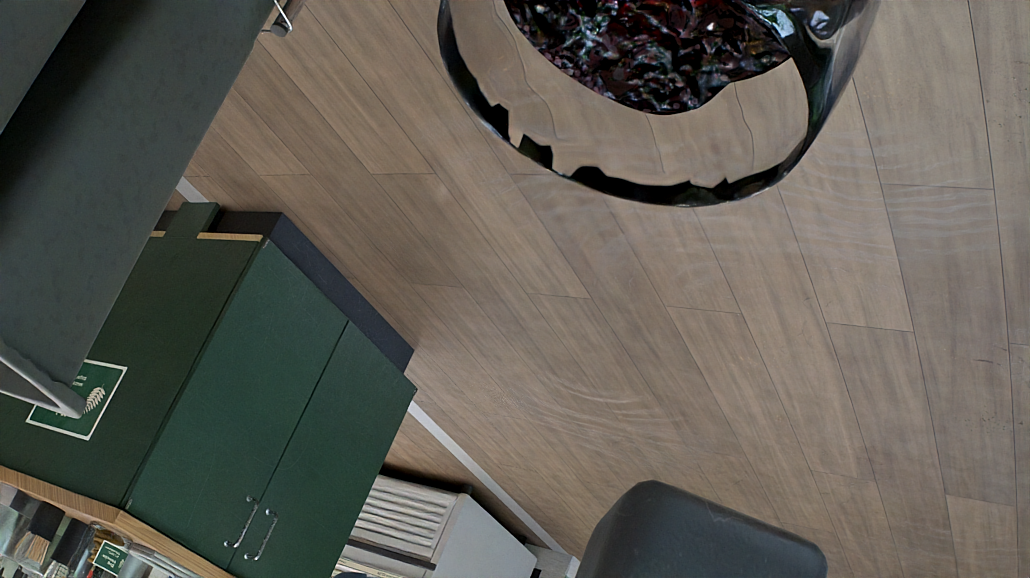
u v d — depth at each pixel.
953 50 1.239
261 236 2.539
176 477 2.419
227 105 2.227
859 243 1.707
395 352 3.028
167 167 1.377
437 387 3.308
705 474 2.996
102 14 1.312
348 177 2.301
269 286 2.557
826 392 2.232
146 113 1.318
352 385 2.845
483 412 3.337
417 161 2.115
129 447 2.406
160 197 1.381
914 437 2.229
